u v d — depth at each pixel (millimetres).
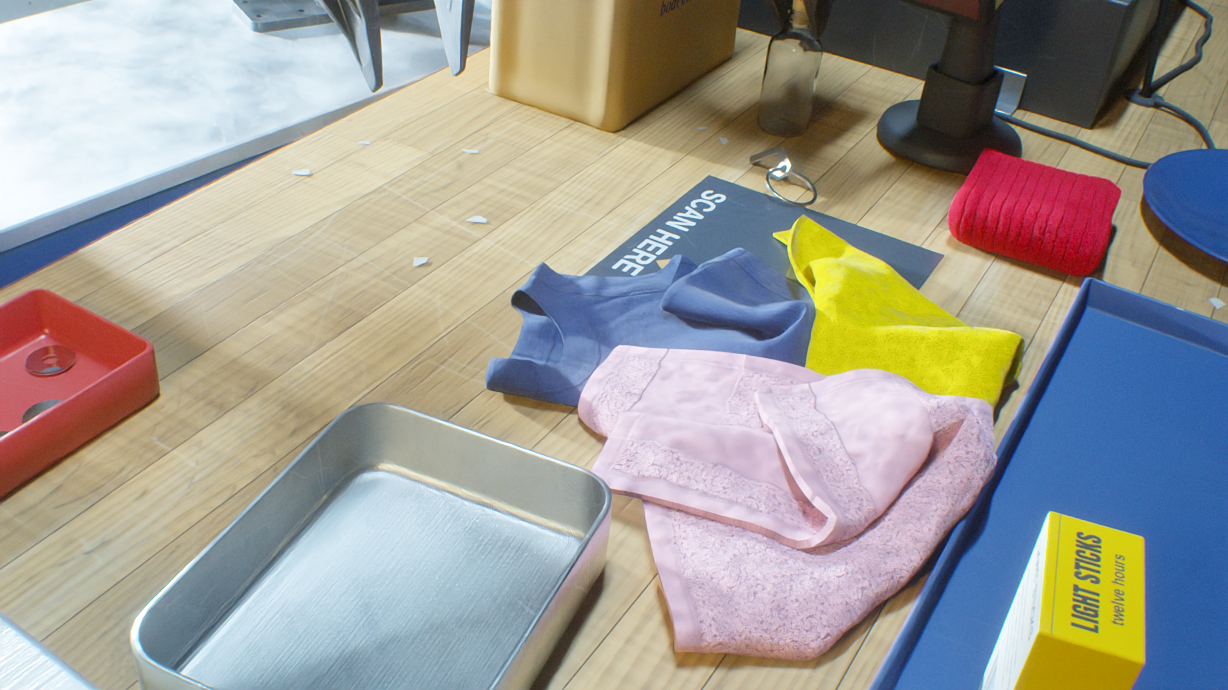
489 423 607
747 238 779
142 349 593
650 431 568
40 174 847
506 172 828
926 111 893
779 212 811
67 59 1012
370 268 716
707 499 538
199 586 467
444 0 572
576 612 502
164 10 1117
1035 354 697
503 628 496
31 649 356
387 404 549
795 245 747
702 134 902
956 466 543
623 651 495
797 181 852
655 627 507
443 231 757
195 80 994
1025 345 704
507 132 879
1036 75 974
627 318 690
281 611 493
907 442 547
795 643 490
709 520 535
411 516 545
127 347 600
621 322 686
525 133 880
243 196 774
